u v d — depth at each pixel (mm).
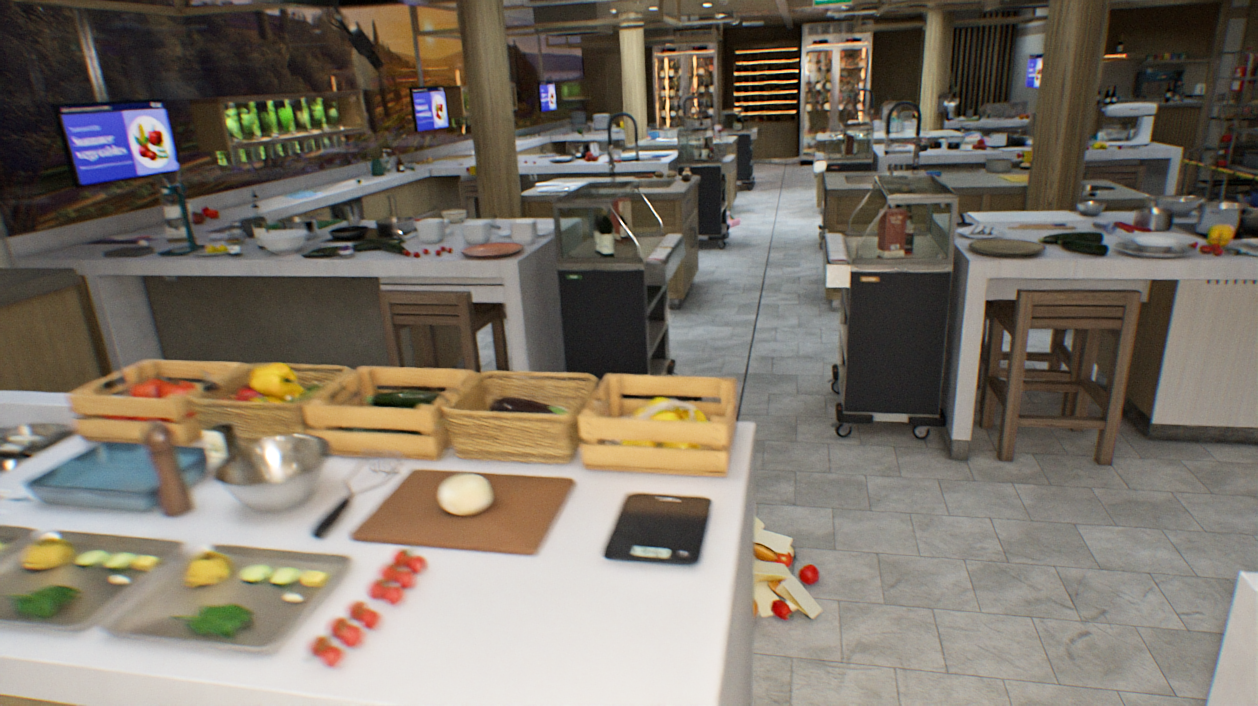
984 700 2195
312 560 1358
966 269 3278
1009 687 2236
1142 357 3691
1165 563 2745
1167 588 2617
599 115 12230
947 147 7326
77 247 4471
